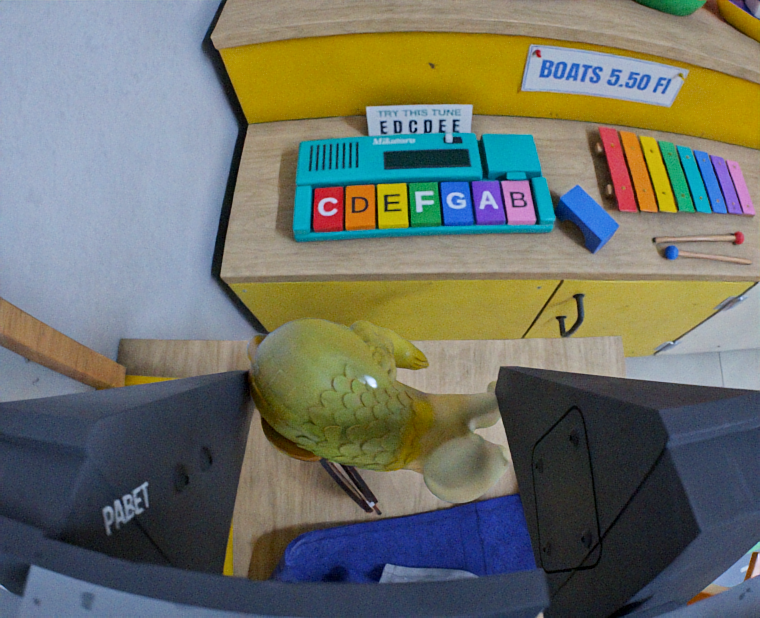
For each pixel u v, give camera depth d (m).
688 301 0.696
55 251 0.325
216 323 0.693
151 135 0.475
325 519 0.360
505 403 0.138
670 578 0.053
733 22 0.523
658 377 1.083
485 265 0.616
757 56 0.508
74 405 0.064
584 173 0.661
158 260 0.513
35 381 0.280
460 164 0.625
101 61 0.353
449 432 0.133
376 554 0.344
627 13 0.528
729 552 0.052
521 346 0.402
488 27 0.530
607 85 0.610
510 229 0.615
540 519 0.101
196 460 0.093
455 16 0.520
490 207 0.609
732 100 0.579
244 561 0.349
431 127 0.682
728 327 0.832
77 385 0.335
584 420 0.082
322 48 0.583
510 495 0.355
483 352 0.403
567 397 0.091
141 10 0.402
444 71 0.623
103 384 0.337
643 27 0.516
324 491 0.369
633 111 0.657
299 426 0.122
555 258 0.614
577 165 0.666
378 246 0.633
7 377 0.249
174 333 0.554
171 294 0.547
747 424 0.054
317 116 0.717
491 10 0.524
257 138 0.713
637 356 1.030
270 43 0.569
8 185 0.258
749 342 0.951
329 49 0.585
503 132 0.692
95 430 0.055
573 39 0.530
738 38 0.523
